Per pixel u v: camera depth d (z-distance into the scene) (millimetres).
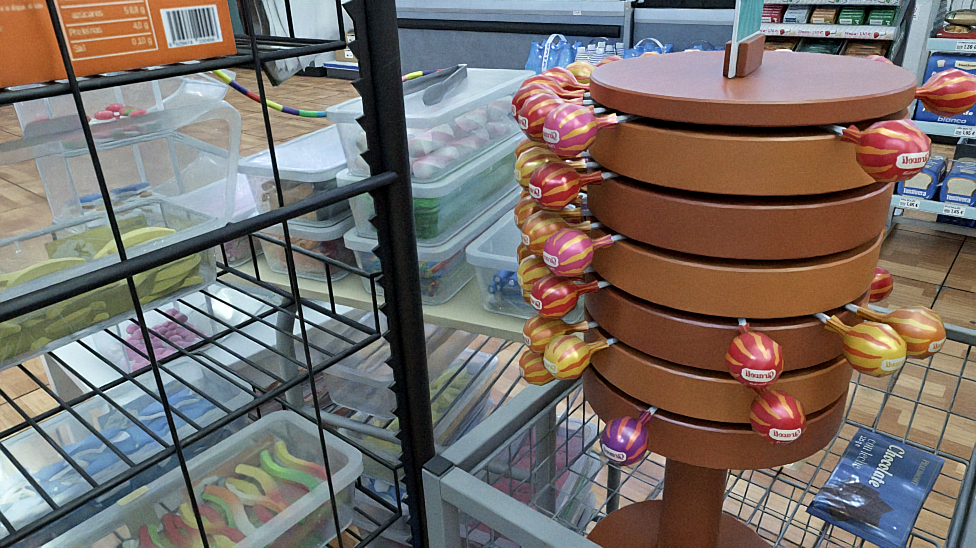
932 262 2346
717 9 2725
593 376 450
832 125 323
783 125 317
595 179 379
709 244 350
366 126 484
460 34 3575
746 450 396
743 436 392
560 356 393
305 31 603
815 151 322
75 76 336
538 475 746
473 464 563
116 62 364
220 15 400
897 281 2229
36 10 331
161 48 380
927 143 280
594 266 421
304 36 603
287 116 4984
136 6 365
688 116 330
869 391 1699
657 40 2780
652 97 339
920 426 1571
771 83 352
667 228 358
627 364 410
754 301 356
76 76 352
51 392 498
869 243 373
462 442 568
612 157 375
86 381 509
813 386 385
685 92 340
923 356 343
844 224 343
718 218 342
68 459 429
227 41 408
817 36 2455
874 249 370
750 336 329
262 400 480
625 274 390
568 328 430
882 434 717
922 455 675
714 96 328
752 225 339
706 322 370
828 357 380
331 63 6402
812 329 366
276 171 436
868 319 366
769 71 384
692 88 348
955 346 1867
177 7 381
